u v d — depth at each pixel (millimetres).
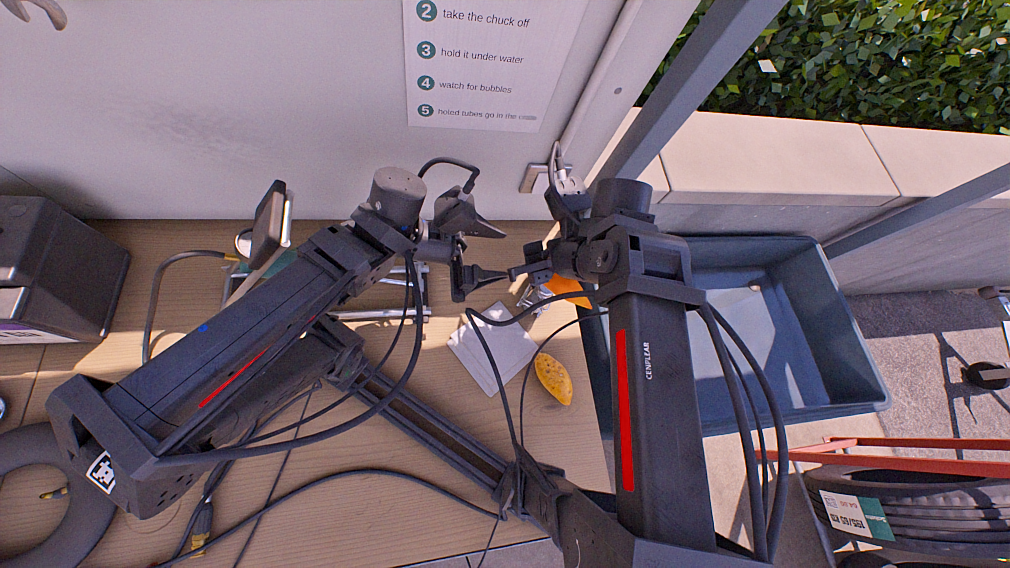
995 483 1114
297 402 646
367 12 409
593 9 434
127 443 253
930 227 1304
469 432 681
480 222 551
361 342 575
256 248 463
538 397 729
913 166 1093
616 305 328
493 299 787
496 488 633
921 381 2069
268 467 603
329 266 385
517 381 733
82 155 549
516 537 634
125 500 291
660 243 324
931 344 2185
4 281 481
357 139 581
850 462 1330
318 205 730
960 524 1086
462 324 754
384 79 489
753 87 1377
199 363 303
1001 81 1423
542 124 596
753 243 1140
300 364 468
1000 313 2004
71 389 262
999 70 1467
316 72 469
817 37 1171
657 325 296
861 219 1170
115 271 648
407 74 483
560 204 436
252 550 561
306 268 380
